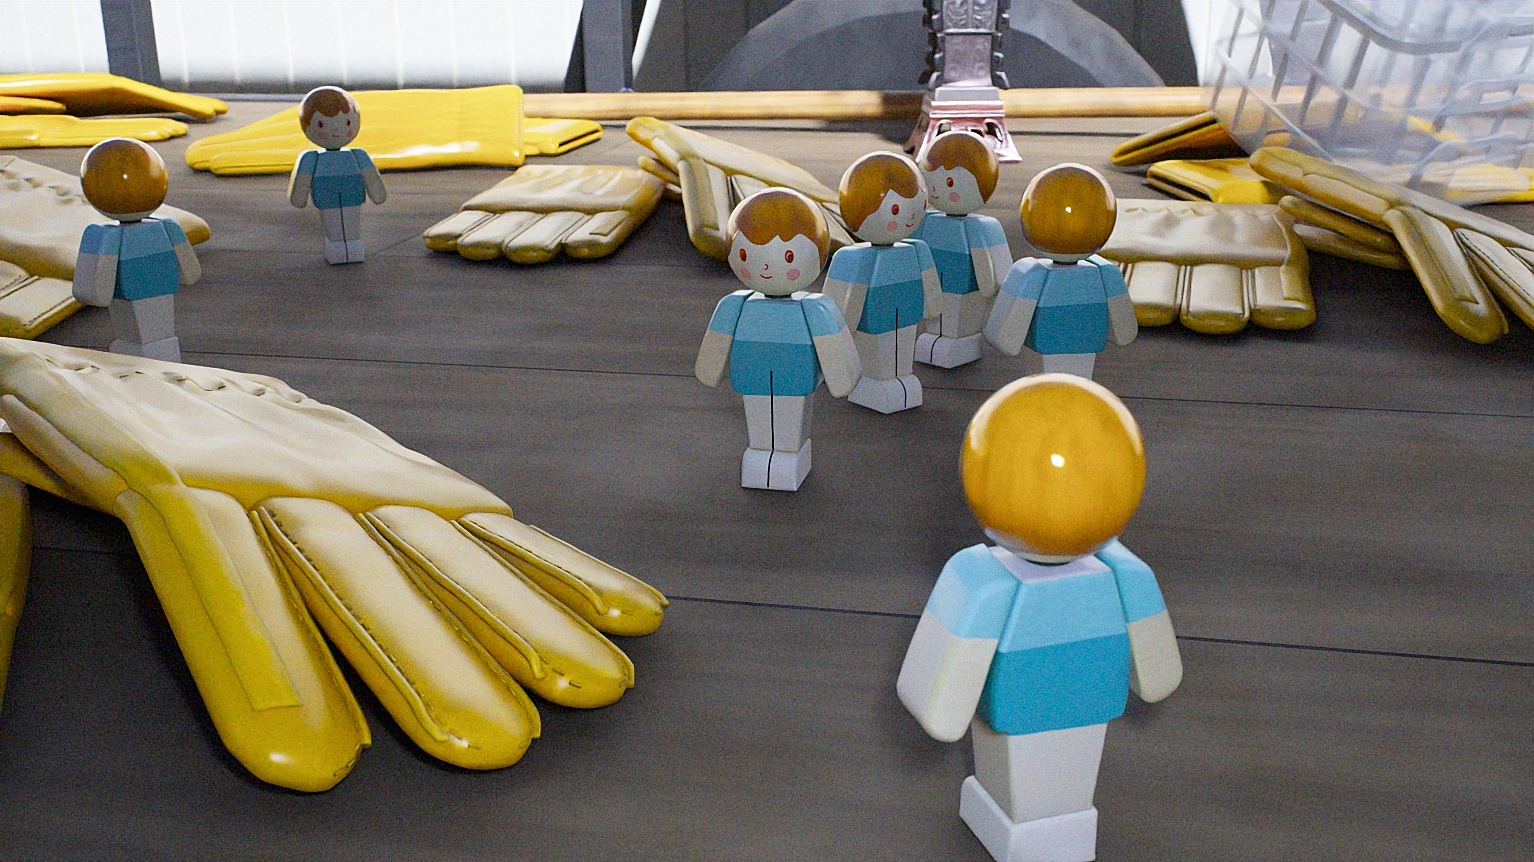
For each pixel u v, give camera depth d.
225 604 0.290
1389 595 0.361
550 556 0.346
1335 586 0.366
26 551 0.368
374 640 0.291
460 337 0.606
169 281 0.563
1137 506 0.234
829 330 0.421
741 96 1.239
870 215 0.482
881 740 0.298
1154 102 1.159
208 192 0.969
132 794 0.281
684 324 0.623
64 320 0.640
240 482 0.331
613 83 1.454
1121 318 0.472
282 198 0.944
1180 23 1.688
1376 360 0.561
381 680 0.283
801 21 1.485
